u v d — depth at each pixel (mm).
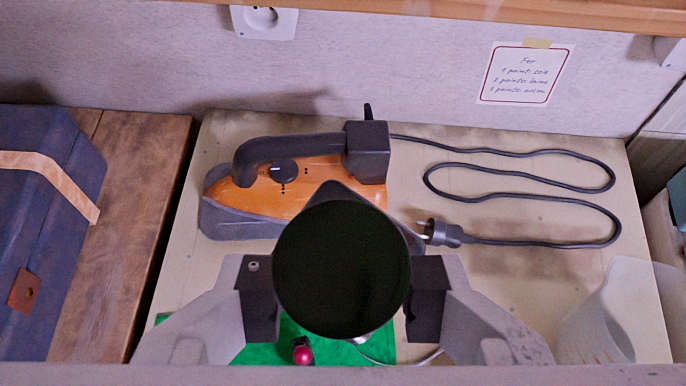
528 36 592
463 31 595
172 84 730
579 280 632
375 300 106
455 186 700
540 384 82
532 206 685
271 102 747
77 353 604
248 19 564
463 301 113
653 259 691
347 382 82
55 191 606
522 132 747
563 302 618
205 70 697
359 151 550
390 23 594
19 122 591
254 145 561
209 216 663
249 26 566
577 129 737
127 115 785
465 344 115
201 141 736
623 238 661
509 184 702
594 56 609
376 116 754
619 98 669
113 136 765
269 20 575
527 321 606
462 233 642
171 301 617
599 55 606
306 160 629
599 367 86
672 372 84
